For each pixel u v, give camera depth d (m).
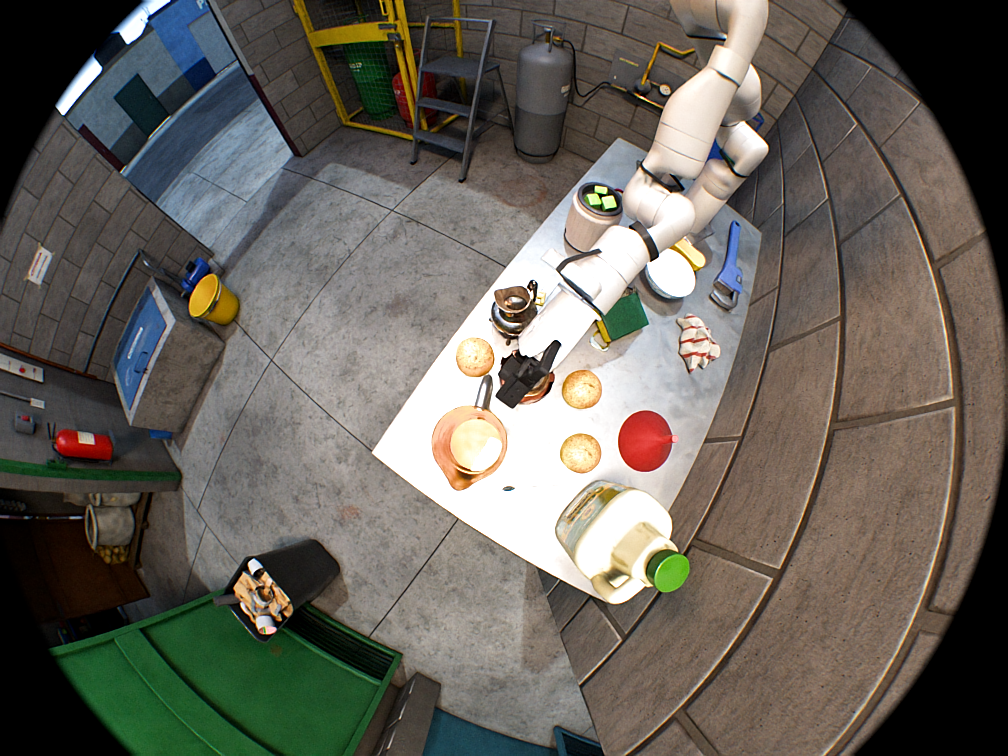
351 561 1.313
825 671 0.073
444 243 1.644
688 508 0.477
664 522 0.364
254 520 1.342
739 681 0.151
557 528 0.509
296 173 1.846
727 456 0.452
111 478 0.783
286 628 0.965
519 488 0.547
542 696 1.135
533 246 0.645
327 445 1.431
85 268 0.670
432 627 1.243
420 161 1.800
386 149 1.847
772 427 0.368
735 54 0.118
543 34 1.013
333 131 1.946
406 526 1.353
